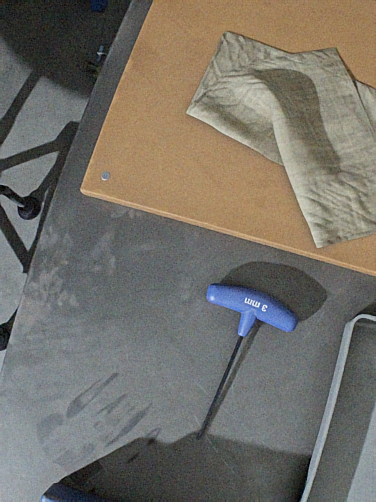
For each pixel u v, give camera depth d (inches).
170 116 19.47
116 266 19.00
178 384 18.21
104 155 19.15
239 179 19.02
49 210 19.38
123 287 18.85
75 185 19.57
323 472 17.52
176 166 19.09
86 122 20.08
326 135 19.31
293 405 18.08
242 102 19.49
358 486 17.38
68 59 58.60
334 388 17.48
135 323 18.61
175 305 18.75
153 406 18.04
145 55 20.00
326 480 17.45
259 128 19.29
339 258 18.50
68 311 18.66
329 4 20.70
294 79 19.77
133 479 17.48
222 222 18.70
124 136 19.30
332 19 20.53
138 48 20.07
